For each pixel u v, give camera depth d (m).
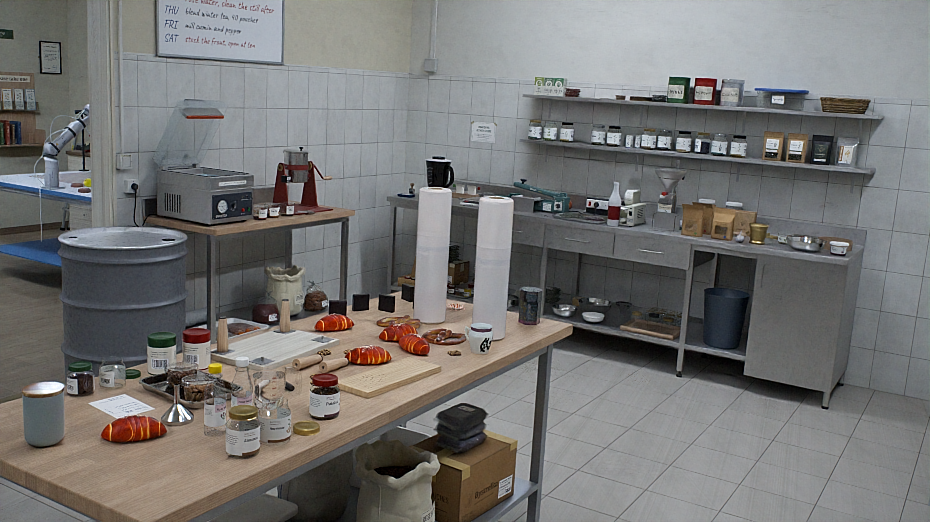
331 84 6.346
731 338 5.525
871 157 5.447
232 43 5.491
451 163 7.033
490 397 5.087
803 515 3.845
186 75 5.235
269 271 5.629
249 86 5.675
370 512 2.832
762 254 5.253
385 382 2.585
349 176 6.673
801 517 3.825
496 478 3.250
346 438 2.273
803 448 4.596
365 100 6.703
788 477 4.227
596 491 3.963
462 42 6.834
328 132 6.395
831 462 4.435
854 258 5.201
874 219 5.485
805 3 5.525
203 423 2.258
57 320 6.119
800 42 5.571
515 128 6.695
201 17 5.257
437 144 7.081
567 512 3.750
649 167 6.191
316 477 3.007
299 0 5.946
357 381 2.580
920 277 5.394
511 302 6.296
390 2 6.787
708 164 5.974
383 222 7.128
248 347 2.845
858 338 5.626
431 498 3.143
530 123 6.625
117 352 4.479
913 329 5.453
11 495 3.625
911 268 5.414
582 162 6.449
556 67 6.455
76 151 8.651
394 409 2.444
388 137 7.018
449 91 6.955
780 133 5.590
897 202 5.405
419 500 2.849
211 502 1.891
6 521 3.418
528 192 6.688
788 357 5.255
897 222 5.420
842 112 5.331
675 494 3.977
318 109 6.267
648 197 6.224
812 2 5.503
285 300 3.016
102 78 4.800
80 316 4.462
